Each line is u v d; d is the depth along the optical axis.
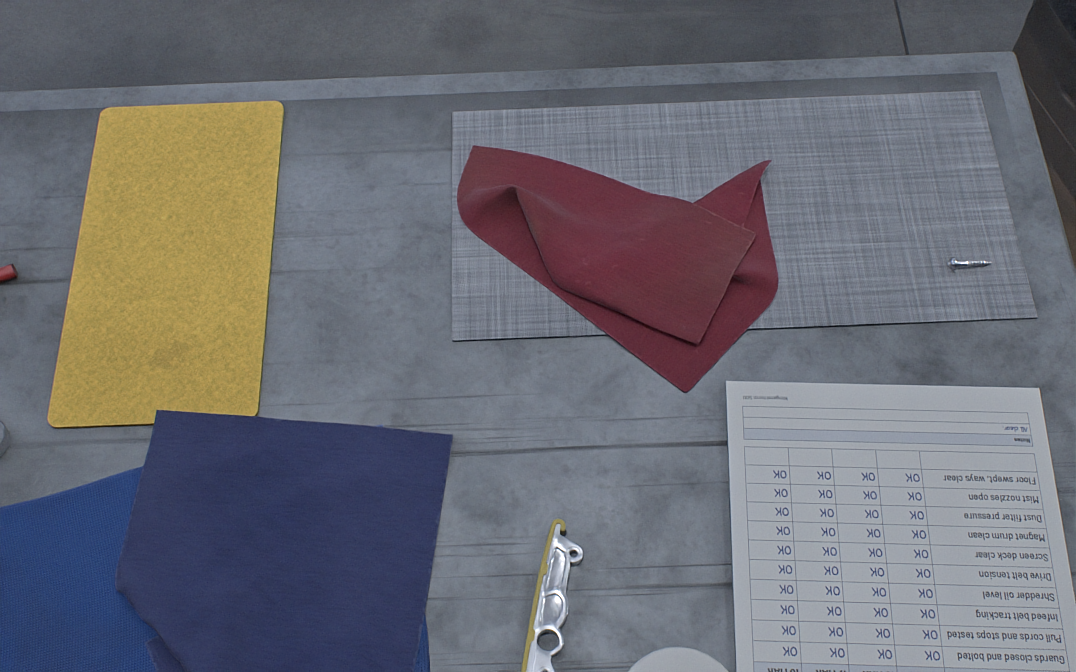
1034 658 0.792
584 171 0.985
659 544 0.840
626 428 0.882
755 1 2.273
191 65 2.230
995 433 0.867
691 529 0.845
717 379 0.898
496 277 0.941
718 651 0.805
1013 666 0.790
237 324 0.925
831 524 0.838
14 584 0.836
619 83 1.031
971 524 0.836
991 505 0.842
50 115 1.028
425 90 1.032
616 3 2.278
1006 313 0.916
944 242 0.947
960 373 0.896
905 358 0.903
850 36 2.228
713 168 0.985
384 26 2.264
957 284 0.929
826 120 1.005
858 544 0.831
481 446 0.877
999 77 1.025
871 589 0.816
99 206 0.979
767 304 0.923
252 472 0.869
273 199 0.978
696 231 0.946
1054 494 0.845
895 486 0.850
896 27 2.236
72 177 0.997
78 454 0.881
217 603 0.819
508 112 1.016
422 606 0.821
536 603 0.812
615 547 0.840
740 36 2.234
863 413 0.876
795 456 0.862
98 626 0.821
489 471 0.868
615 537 0.843
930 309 0.919
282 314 0.932
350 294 0.939
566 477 0.865
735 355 0.907
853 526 0.837
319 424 0.886
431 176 0.990
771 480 0.854
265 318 0.927
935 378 0.895
